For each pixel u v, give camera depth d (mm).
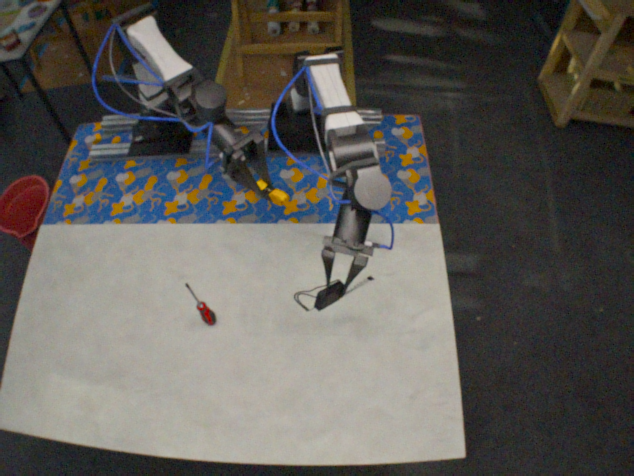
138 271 1072
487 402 1650
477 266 1954
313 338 995
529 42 2848
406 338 995
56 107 2489
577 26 2185
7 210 1822
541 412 1618
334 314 1024
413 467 1530
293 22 2750
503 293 1887
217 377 947
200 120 814
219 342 987
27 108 2503
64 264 1078
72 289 1043
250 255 1098
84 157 1262
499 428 1594
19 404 885
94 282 1054
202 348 979
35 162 2262
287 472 1523
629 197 2168
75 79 2619
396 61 2656
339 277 1071
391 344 988
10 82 2429
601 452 1511
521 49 2794
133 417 893
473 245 2008
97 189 1200
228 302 1036
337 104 742
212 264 1085
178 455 856
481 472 1509
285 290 1053
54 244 1108
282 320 1016
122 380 934
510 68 2672
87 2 2377
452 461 1537
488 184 2184
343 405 920
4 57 1652
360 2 3012
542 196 2154
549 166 2257
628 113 2385
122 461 1513
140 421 889
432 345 986
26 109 2499
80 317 1006
